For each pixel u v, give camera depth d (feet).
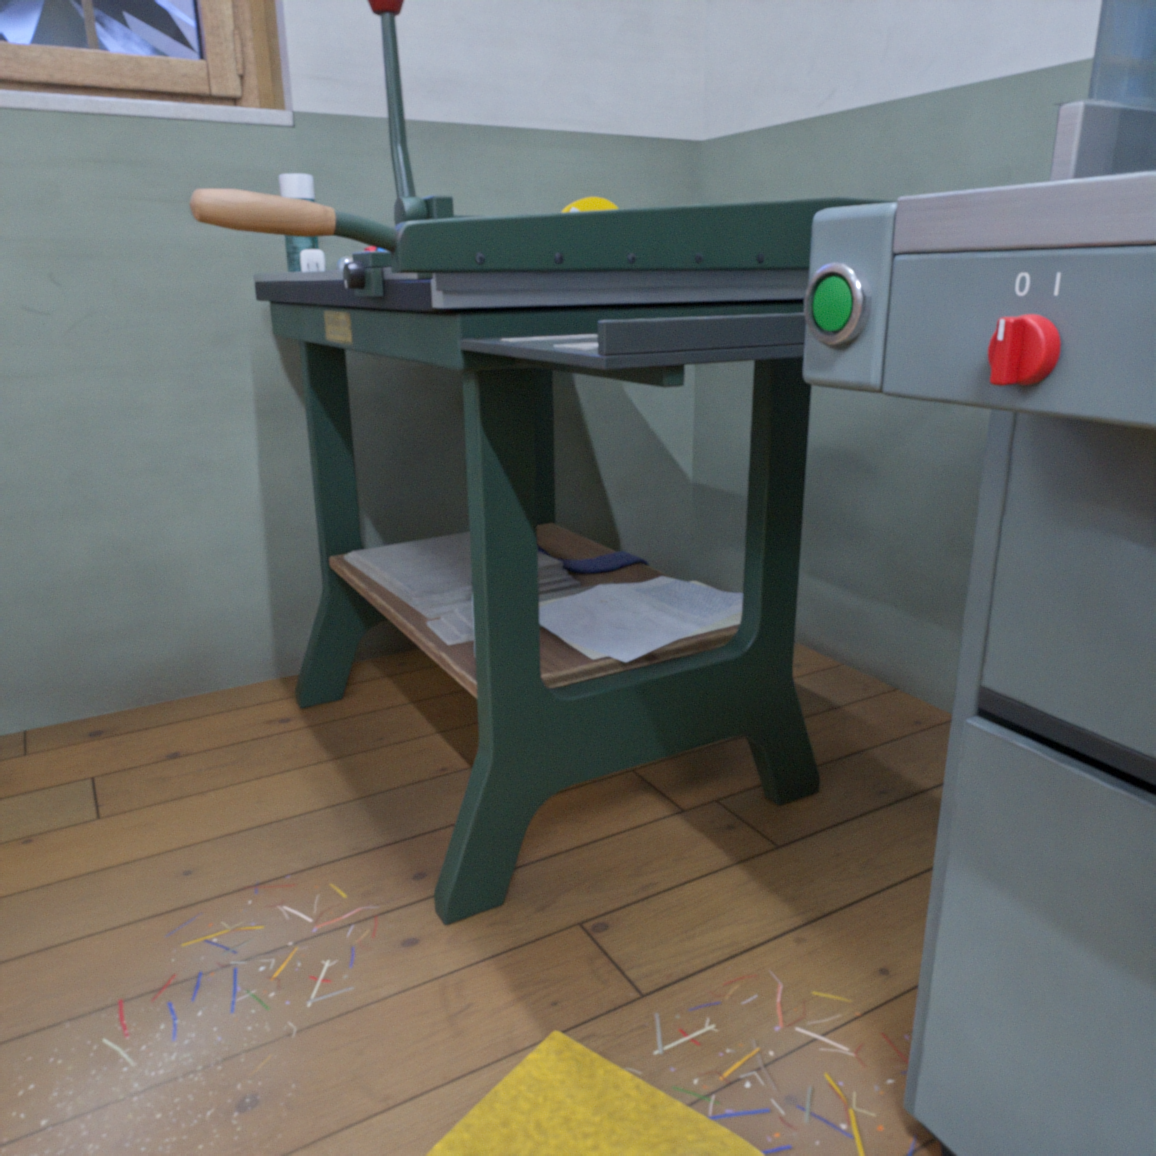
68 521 5.994
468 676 4.341
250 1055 3.564
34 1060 3.554
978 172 5.459
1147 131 1.517
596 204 5.536
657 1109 3.293
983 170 5.430
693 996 3.829
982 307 1.593
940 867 2.865
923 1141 3.176
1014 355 1.492
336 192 6.274
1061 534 2.342
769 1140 3.187
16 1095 3.401
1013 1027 2.645
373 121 6.273
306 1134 3.231
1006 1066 2.689
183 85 6.027
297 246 5.693
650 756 4.608
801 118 6.581
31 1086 3.436
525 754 4.227
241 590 6.656
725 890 4.488
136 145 5.644
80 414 5.870
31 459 5.802
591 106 7.004
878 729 6.059
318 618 6.397
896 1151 3.141
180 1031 3.683
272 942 4.173
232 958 4.077
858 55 6.070
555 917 4.313
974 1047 2.783
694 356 2.695
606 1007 3.777
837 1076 3.438
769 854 4.763
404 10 6.188
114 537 6.153
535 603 4.043
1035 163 5.151
